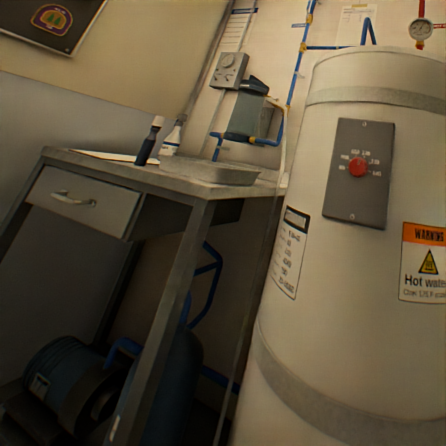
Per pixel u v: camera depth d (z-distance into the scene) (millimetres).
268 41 1439
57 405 670
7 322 813
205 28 1490
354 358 382
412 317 400
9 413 681
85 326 1009
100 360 738
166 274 1068
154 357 486
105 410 671
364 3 1341
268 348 448
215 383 862
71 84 932
